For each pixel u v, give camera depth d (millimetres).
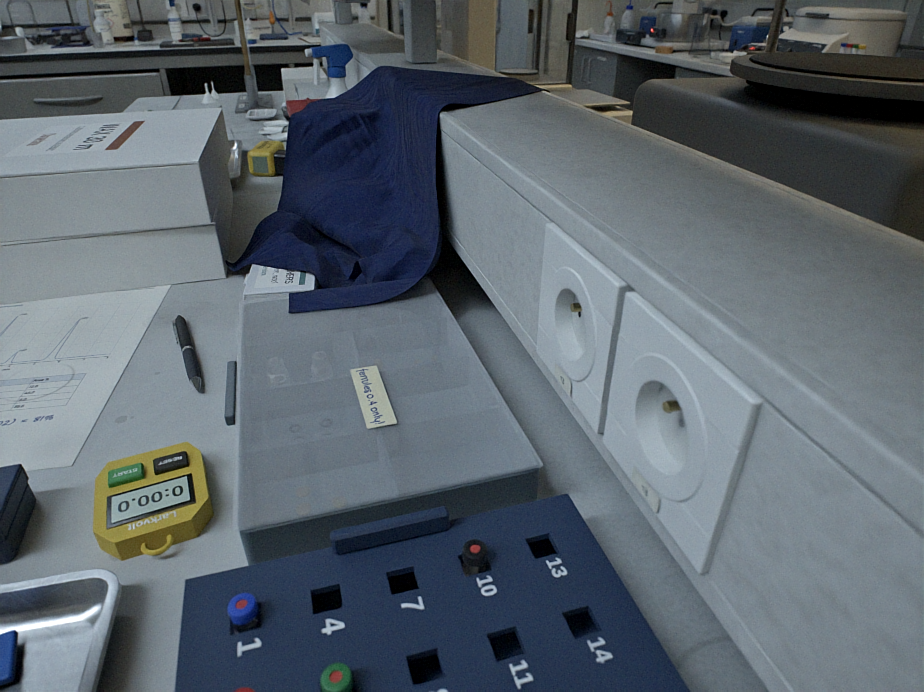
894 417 165
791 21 2694
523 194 371
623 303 273
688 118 631
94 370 500
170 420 445
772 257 261
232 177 924
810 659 188
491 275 459
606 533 355
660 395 266
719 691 275
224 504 373
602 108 1162
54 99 2407
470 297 619
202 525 355
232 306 601
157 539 339
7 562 334
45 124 744
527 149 427
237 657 255
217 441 425
